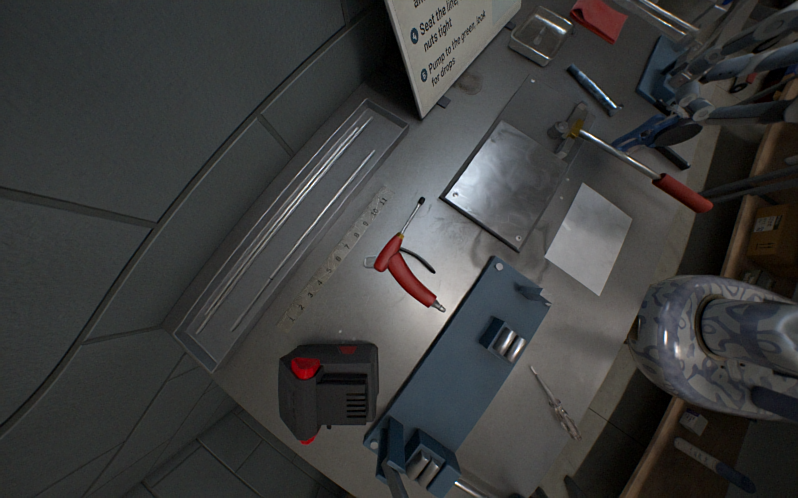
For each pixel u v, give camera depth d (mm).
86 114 119
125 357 258
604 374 273
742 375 322
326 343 284
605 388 1097
